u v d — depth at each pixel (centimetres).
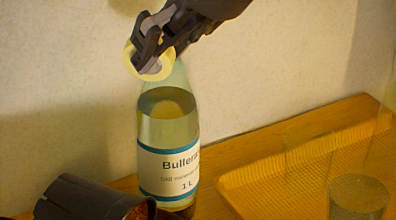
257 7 108.1
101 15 95.3
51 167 103.6
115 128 106.0
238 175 106.5
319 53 119.8
